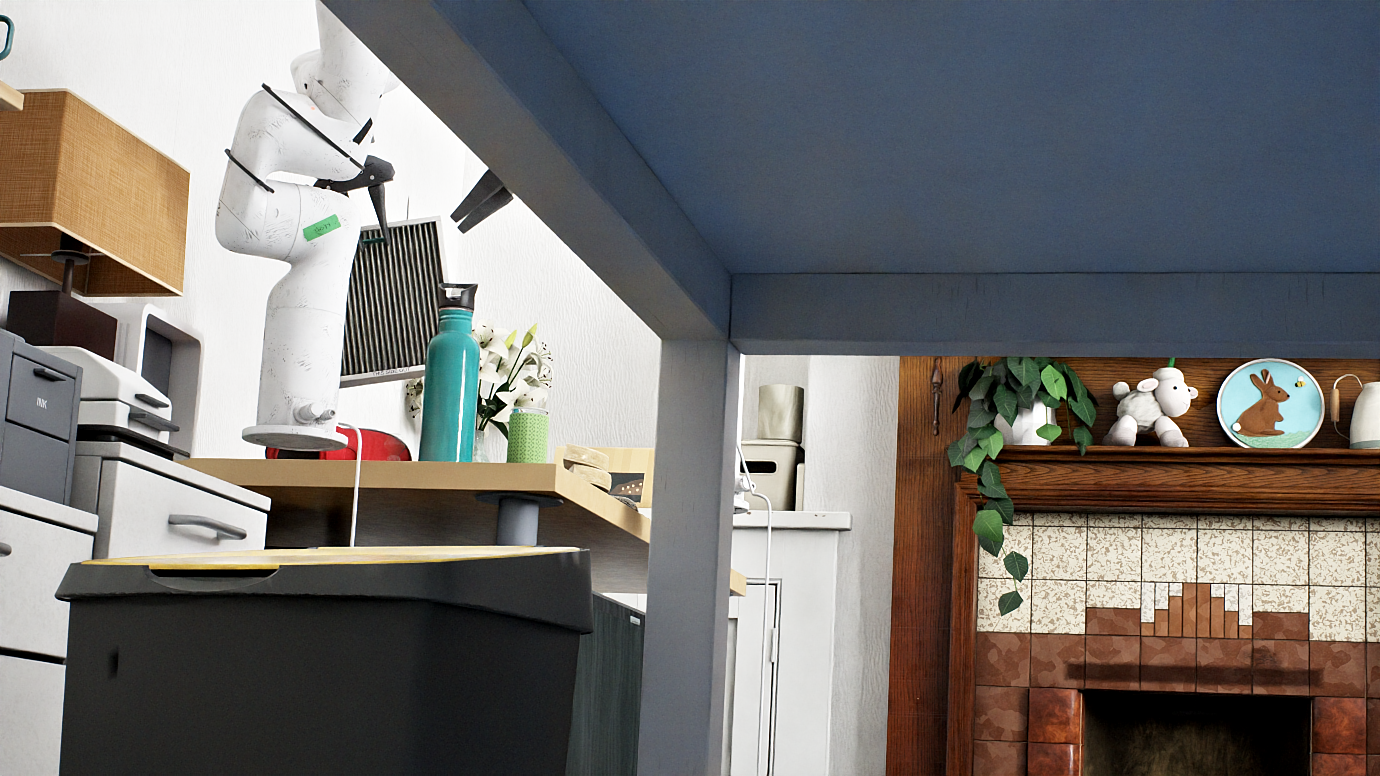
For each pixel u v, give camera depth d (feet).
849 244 4.845
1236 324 4.881
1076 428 13.598
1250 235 4.605
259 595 4.494
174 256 10.329
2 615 6.001
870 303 5.063
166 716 4.549
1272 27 3.425
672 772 4.944
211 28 11.967
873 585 14.096
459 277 15.980
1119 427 13.556
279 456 9.534
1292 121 3.866
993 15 3.441
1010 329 4.984
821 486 14.297
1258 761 13.981
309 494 9.252
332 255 8.656
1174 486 13.450
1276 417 13.575
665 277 4.548
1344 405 13.638
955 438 13.916
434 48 3.240
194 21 11.761
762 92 3.864
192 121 11.752
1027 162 4.186
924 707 13.625
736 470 9.863
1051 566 13.841
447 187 15.791
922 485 13.902
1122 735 14.151
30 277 10.113
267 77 12.702
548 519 9.650
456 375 9.579
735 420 5.210
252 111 8.470
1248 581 13.560
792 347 5.155
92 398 7.402
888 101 3.877
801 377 15.279
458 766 4.480
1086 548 13.824
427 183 15.379
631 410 15.498
